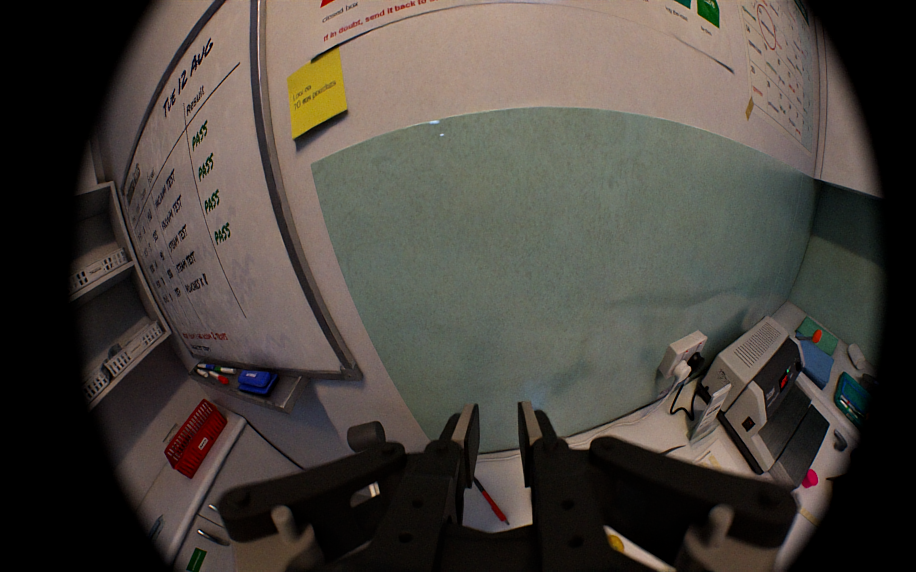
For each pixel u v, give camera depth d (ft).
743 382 0.731
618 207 0.667
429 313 0.807
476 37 0.451
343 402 1.105
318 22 0.349
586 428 1.357
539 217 0.676
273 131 0.489
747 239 0.746
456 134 0.562
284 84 0.425
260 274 0.682
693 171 0.598
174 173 0.378
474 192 0.635
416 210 0.648
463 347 0.887
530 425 0.234
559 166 0.610
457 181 0.619
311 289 0.714
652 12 0.345
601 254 0.741
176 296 0.687
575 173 0.619
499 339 0.878
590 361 0.990
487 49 0.470
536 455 0.167
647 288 0.824
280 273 0.688
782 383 0.509
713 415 0.843
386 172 0.592
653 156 0.586
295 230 0.644
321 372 0.920
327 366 0.914
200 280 0.659
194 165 0.411
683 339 1.013
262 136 0.452
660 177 0.618
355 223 0.649
